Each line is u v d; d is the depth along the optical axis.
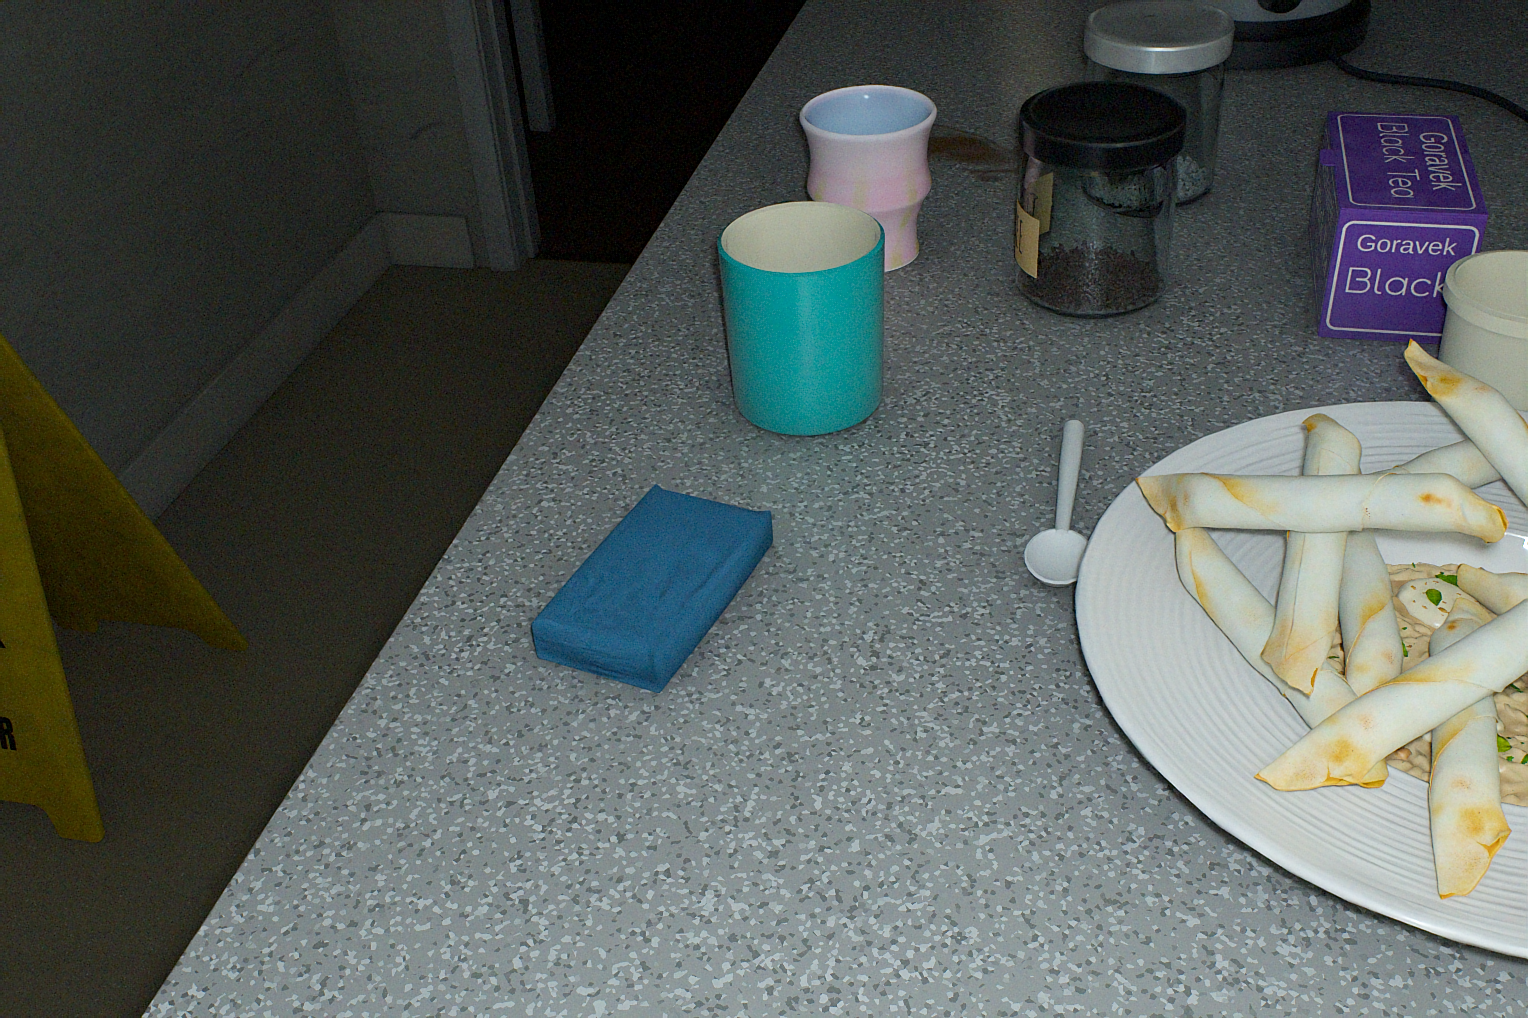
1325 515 0.531
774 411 0.763
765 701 0.616
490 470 2.400
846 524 0.708
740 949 0.518
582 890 0.543
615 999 0.505
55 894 1.751
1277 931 0.511
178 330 2.377
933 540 0.695
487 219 2.894
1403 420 0.671
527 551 0.707
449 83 2.758
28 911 1.733
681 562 0.660
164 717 1.982
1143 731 0.524
